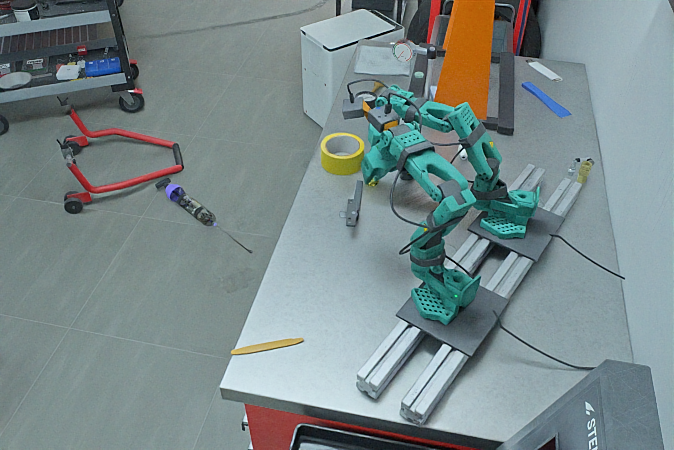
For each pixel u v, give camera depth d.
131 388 1.999
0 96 2.855
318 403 0.987
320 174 1.412
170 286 2.319
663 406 0.907
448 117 1.122
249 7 4.107
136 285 2.321
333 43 2.751
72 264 2.396
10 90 2.887
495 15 3.369
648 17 1.263
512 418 0.969
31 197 2.684
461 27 1.389
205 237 2.511
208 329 2.175
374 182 1.373
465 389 1.007
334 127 1.550
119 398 1.971
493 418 0.969
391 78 1.728
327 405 0.984
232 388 1.005
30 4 2.720
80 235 2.514
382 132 0.996
